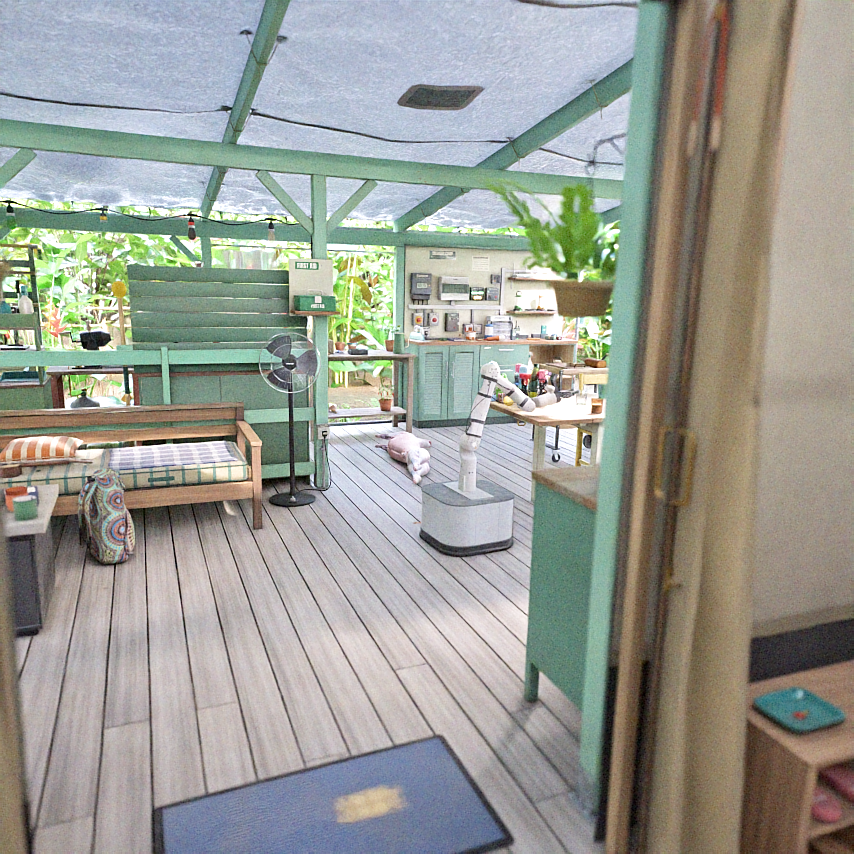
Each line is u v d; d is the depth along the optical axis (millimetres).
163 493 4014
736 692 1580
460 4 3080
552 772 2209
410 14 3148
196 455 4318
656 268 1584
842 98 1715
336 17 3203
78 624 3069
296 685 2639
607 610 1907
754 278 1454
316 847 1892
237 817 1990
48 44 3284
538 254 2029
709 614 1585
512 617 3213
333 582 3538
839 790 1802
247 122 4471
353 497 4930
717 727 1615
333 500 4853
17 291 5795
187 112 4196
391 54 3527
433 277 7436
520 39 3401
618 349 1799
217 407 4672
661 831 1690
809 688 1914
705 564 1577
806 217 1752
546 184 5341
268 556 3849
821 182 1746
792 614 2034
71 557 3786
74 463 3904
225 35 3346
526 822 2005
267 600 3326
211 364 4758
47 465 4040
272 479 5326
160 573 3603
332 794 2083
